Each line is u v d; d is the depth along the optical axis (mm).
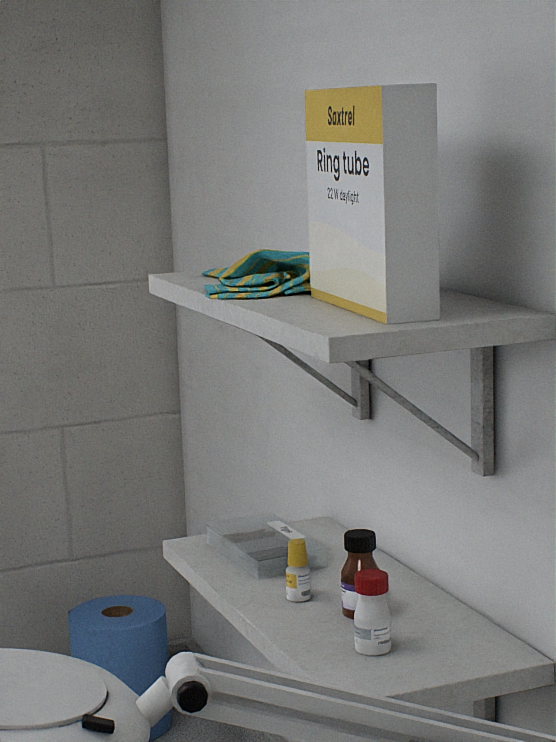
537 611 1297
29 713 935
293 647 1325
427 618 1387
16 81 2126
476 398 1332
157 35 2194
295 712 1031
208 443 2189
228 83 1934
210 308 1407
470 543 1407
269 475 1942
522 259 1258
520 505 1306
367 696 1039
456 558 1439
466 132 1329
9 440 2215
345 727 1040
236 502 2089
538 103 1207
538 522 1279
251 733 2069
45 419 2231
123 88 2188
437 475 1460
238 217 1952
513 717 1361
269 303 1338
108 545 2305
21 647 2279
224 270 1588
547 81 1190
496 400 1328
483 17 1278
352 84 1557
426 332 1164
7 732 916
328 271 1315
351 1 1537
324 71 1625
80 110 2169
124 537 2313
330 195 1290
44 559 2269
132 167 2214
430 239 1184
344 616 1401
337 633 1356
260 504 1989
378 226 1182
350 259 1255
